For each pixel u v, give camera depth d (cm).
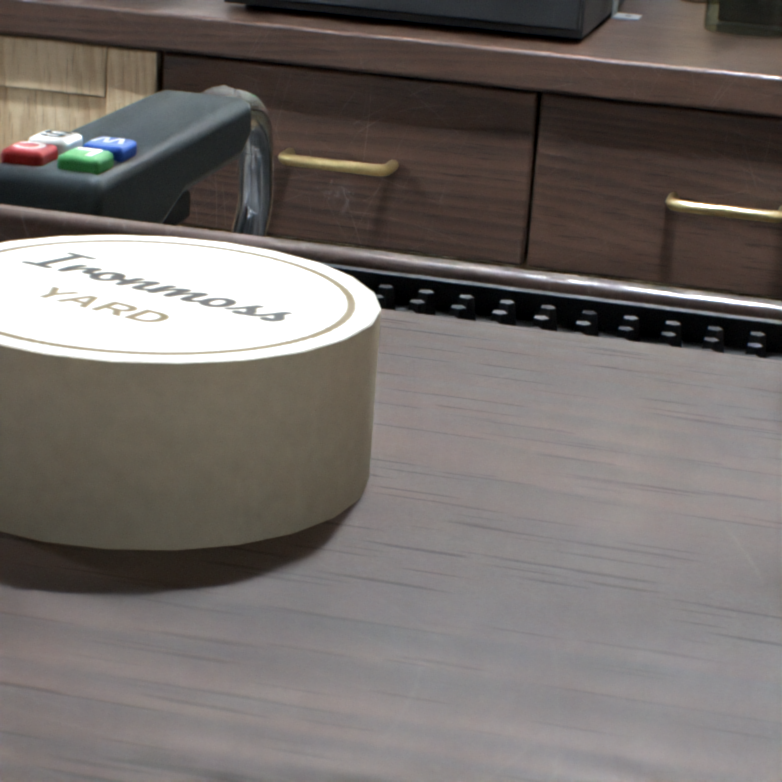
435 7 214.5
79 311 40.3
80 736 31.6
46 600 36.3
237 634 35.5
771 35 231.2
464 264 67.0
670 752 32.5
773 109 204.5
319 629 35.9
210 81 218.2
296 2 219.3
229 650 34.9
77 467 38.2
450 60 210.1
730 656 36.0
